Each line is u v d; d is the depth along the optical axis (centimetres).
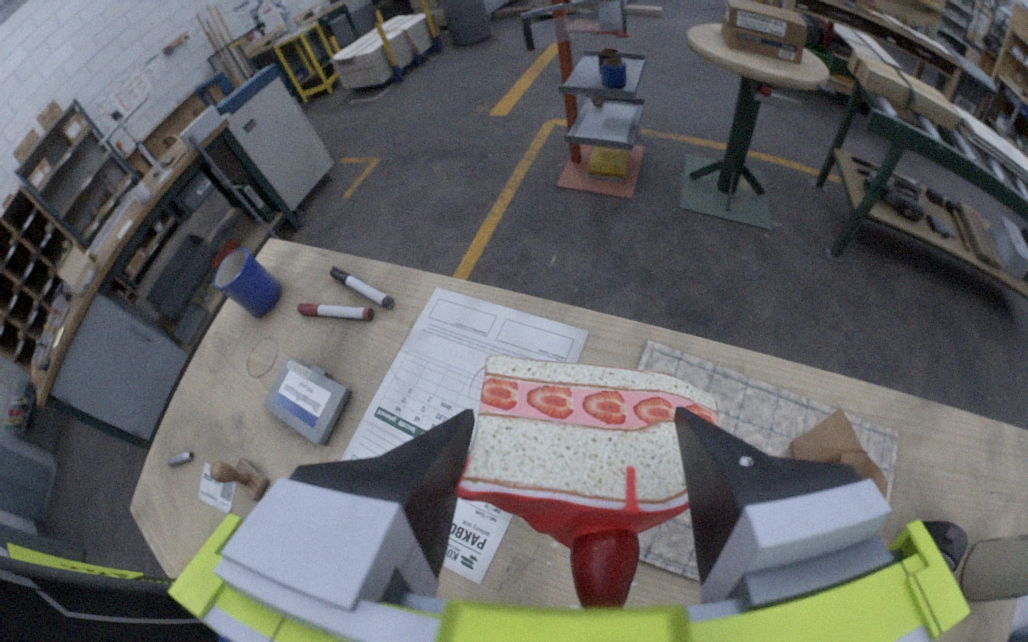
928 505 20.4
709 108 205.9
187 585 5.0
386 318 48.0
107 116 184.1
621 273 151.3
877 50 181.2
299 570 5.4
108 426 108.6
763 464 7.5
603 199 175.1
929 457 23.1
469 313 45.8
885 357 104.9
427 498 8.7
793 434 30.2
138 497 39.5
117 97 185.8
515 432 12.5
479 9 306.8
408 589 7.0
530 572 29.7
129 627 7.3
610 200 174.0
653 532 29.1
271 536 6.1
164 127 253.2
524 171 196.9
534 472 11.4
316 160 217.5
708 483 8.3
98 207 209.5
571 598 27.7
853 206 112.8
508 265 164.3
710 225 155.6
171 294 165.4
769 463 7.4
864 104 195.0
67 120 140.9
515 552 30.9
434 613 6.0
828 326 119.0
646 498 10.8
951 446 22.2
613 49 131.1
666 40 279.3
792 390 32.9
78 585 5.6
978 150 58.8
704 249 149.6
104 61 151.4
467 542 32.1
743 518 6.0
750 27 87.2
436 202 197.1
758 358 35.6
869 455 26.2
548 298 151.7
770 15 79.1
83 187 167.8
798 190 157.4
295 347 48.7
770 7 85.0
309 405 41.3
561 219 172.9
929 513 19.9
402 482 8.2
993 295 92.6
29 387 144.8
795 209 151.5
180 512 37.4
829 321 119.9
